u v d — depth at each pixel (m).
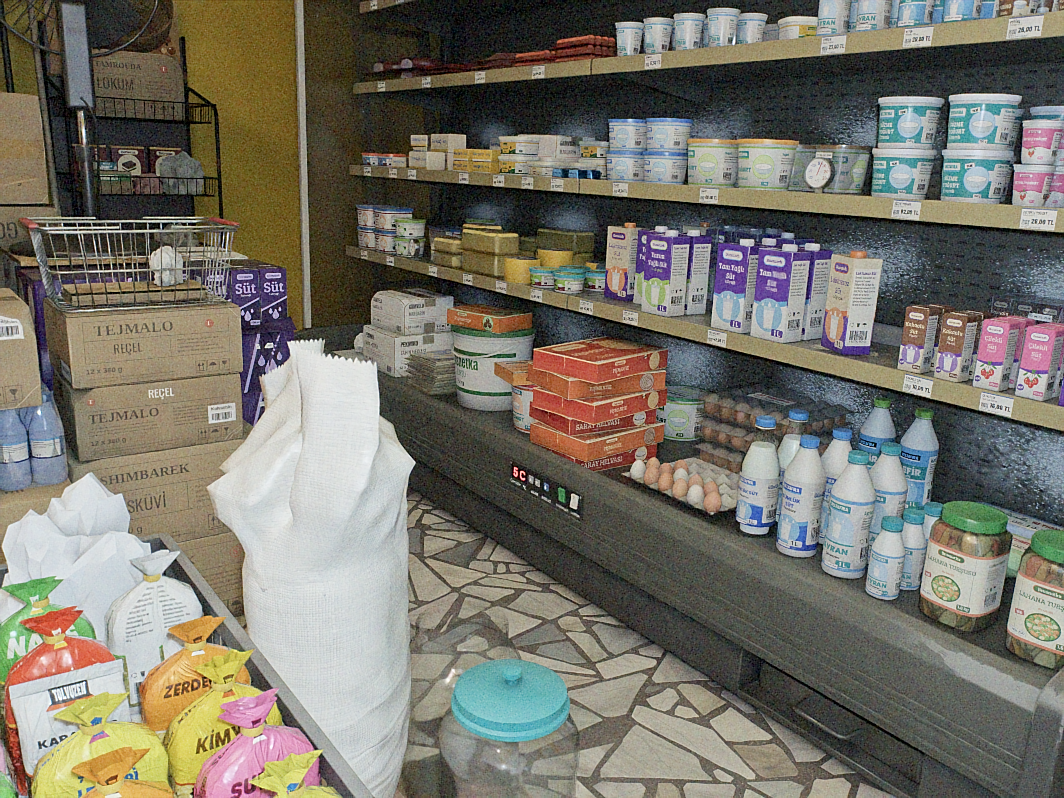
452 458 2.573
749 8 2.414
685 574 1.845
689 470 2.313
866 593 1.708
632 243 2.362
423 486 2.869
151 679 0.733
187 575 0.938
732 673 1.854
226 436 2.007
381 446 0.875
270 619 0.895
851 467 1.734
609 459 2.341
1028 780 1.297
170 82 3.473
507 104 3.360
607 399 2.257
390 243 3.327
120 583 0.904
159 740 0.661
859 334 1.792
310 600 0.884
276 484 0.866
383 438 0.895
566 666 1.971
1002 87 1.909
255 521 0.874
